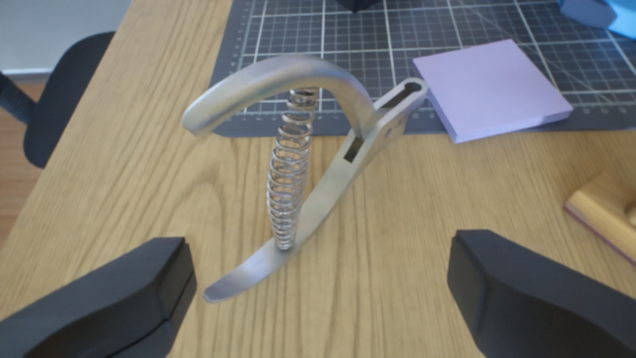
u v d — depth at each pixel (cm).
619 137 21.4
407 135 22.6
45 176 22.8
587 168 20.4
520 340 7.6
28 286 18.8
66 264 19.3
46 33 123.1
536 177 20.3
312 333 16.5
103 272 8.4
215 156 22.7
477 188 20.2
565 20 27.4
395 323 16.5
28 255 19.8
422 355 15.7
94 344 7.3
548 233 18.4
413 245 18.6
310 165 21.8
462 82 23.3
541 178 20.2
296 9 30.8
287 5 31.2
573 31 26.6
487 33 27.2
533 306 7.1
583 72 24.2
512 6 28.8
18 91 78.1
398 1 30.4
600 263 17.4
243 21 30.4
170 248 9.3
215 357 16.3
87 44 83.3
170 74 27.5
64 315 7.1
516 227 18.7
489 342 8.2
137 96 26.4
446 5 29.6
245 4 31.8
